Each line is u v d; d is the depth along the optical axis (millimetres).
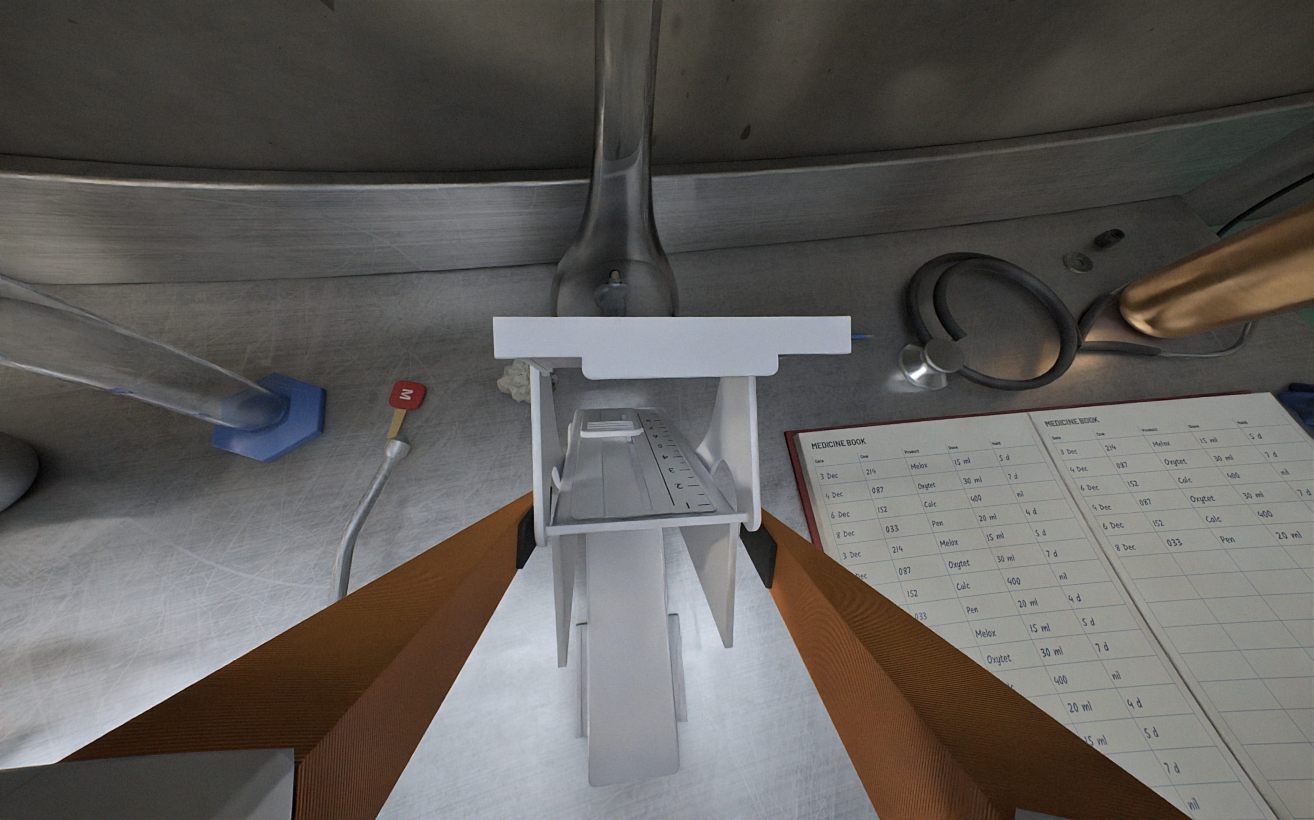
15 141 230
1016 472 308
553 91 236
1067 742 55
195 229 264
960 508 293
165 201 246
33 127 225
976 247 407
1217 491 320
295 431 266
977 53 272
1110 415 335
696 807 228
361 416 282
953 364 324
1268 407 351
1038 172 367
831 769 241
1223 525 310
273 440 262
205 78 211
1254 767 258
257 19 194
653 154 285
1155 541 300
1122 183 411
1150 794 50
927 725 54
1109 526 301
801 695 252
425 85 223
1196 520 310
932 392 341
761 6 220
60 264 277
